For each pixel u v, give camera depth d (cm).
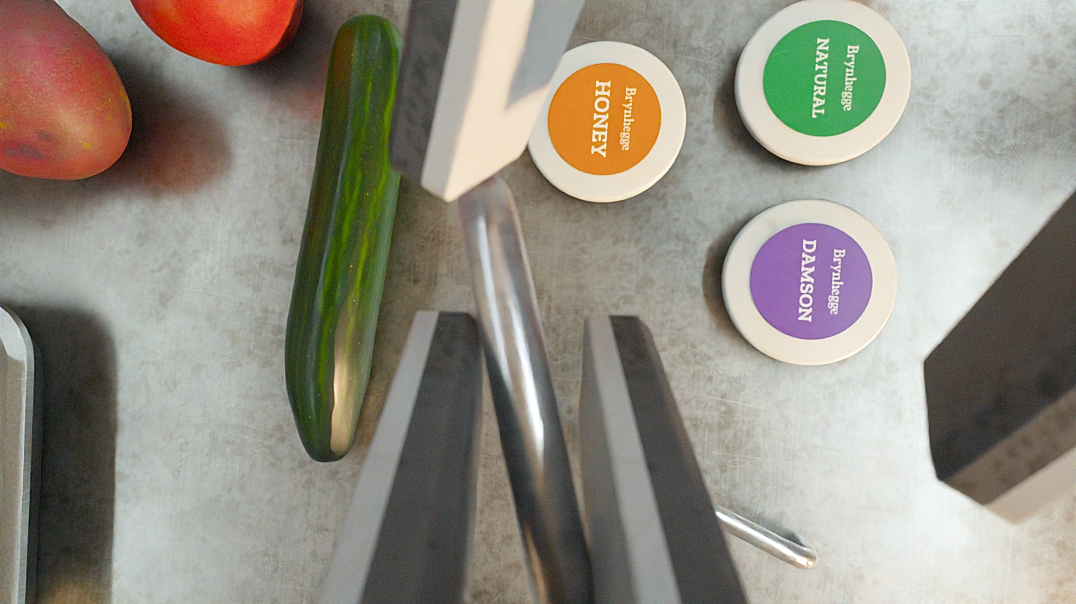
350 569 5.3
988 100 29.7
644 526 5.8
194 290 33.5
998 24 29.7
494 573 31.6
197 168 33.6
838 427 30.1
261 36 29.3
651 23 31.3
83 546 33.8
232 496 33.0
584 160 30.0
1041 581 29.1
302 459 32.7
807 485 30.2
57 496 34.0
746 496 30.4
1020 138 29.5
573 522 8.2
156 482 33.4
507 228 8.9
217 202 33.4
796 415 30.3
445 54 6.3
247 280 33.2
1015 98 29.6
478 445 9.1
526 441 8.3
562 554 8.0
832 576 30.0
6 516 31.0
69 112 28.4
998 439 5.9
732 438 30.6
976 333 6.9
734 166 30.8
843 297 28.7
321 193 29.3
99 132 29.6
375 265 29.7
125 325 33.8
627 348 8.6
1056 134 29.4
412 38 6.4
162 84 33.9
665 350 31.0
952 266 29.7
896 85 28.7
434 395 7.5
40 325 34.3
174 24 27.9
